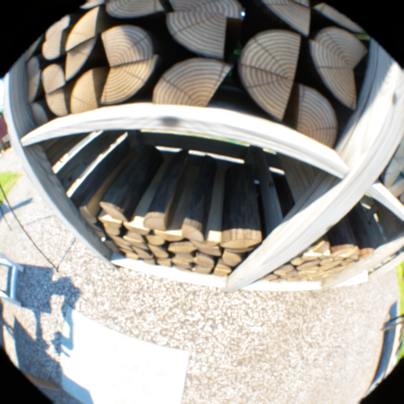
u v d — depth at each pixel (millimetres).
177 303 795
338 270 620
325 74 90
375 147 98
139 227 465
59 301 591
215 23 72
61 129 144
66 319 531
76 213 459
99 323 608
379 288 839
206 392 431
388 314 550
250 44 92
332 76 87
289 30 60
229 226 460
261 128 148
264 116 196
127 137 810
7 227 691
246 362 582
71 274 743
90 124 146
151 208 438
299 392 341
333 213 214
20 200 964
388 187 177
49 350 291
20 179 1179
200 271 751
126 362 489
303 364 520
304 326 722
